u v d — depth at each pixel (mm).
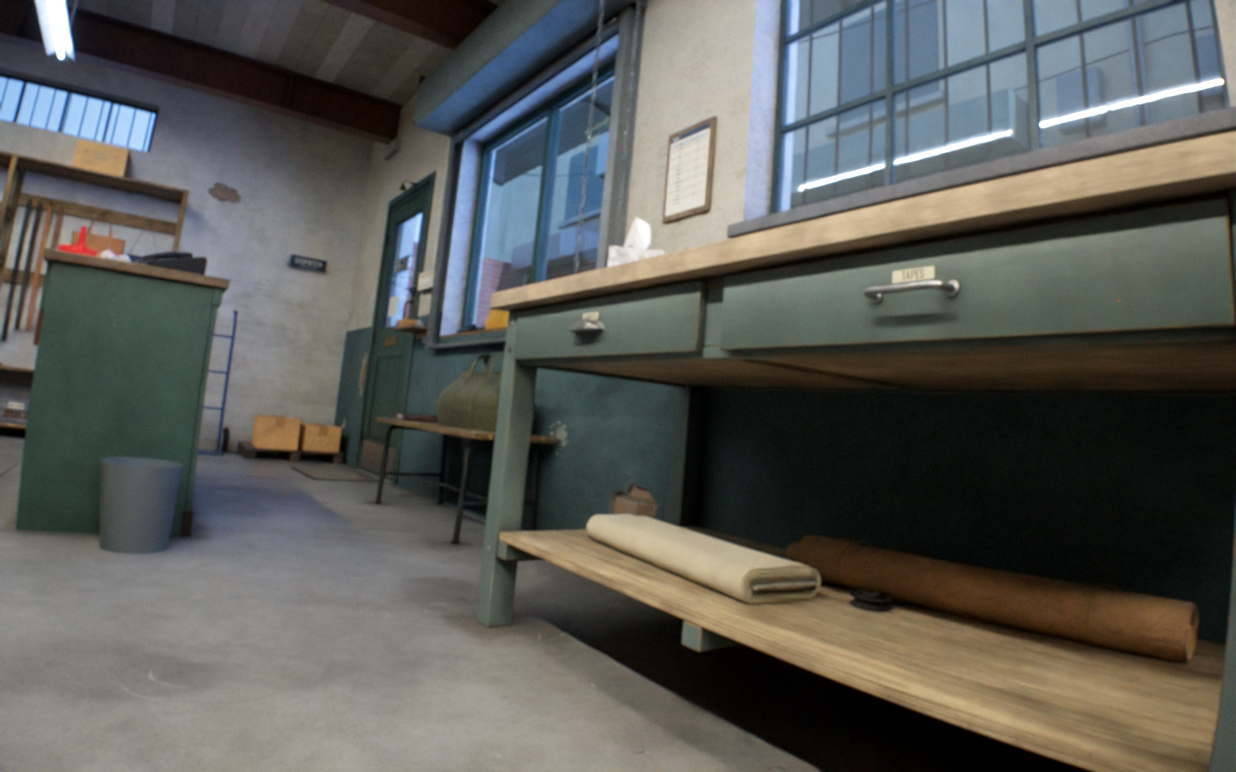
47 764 770
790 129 2251
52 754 799
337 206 6080
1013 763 1101
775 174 2270
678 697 1351
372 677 1293
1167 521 1161
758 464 1988
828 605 1239
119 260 2165
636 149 2741
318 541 2473
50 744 823
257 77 5021
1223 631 1052
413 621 1677
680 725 1218
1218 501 1098
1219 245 607
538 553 1555
